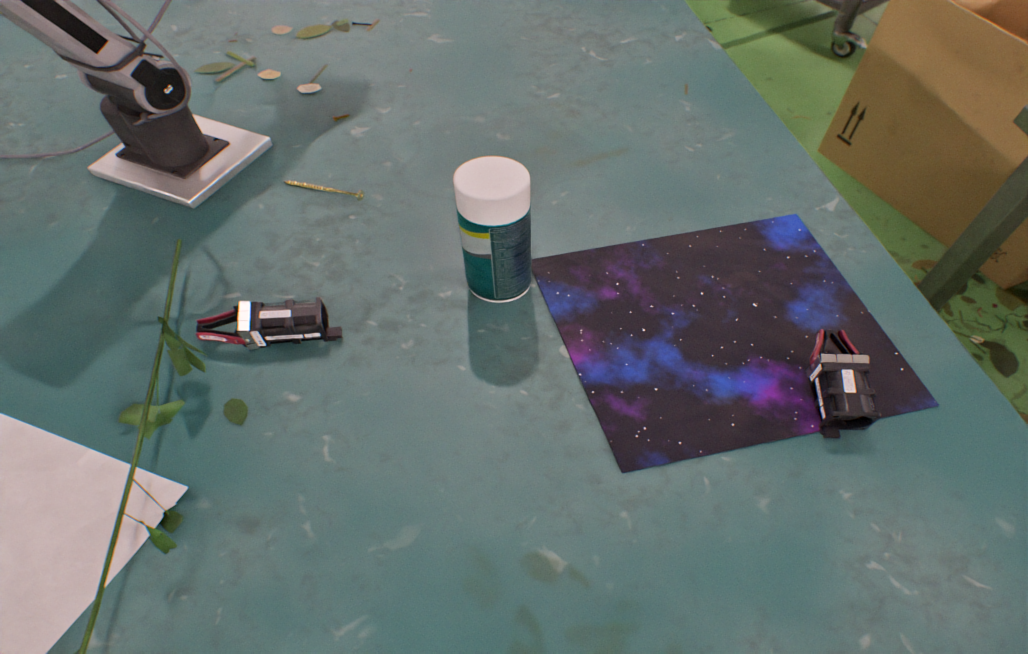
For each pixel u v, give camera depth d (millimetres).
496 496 694
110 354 782
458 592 644
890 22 1667
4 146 964
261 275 843
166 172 913
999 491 698
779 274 842
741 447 721
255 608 636
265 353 783
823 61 2292
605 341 790
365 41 1095
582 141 972
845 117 1915
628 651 617
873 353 782
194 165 917
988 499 693
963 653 617
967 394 757
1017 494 696
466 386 761
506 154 958
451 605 638
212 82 1040
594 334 795
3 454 716
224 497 693
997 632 626
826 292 828
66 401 750
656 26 1118
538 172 939
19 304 819
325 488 698
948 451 721
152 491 694
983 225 1159
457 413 743
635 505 689
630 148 965
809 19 2418
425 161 950
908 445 725
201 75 1049
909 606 638
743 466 712
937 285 1297
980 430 734
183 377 766
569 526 678
